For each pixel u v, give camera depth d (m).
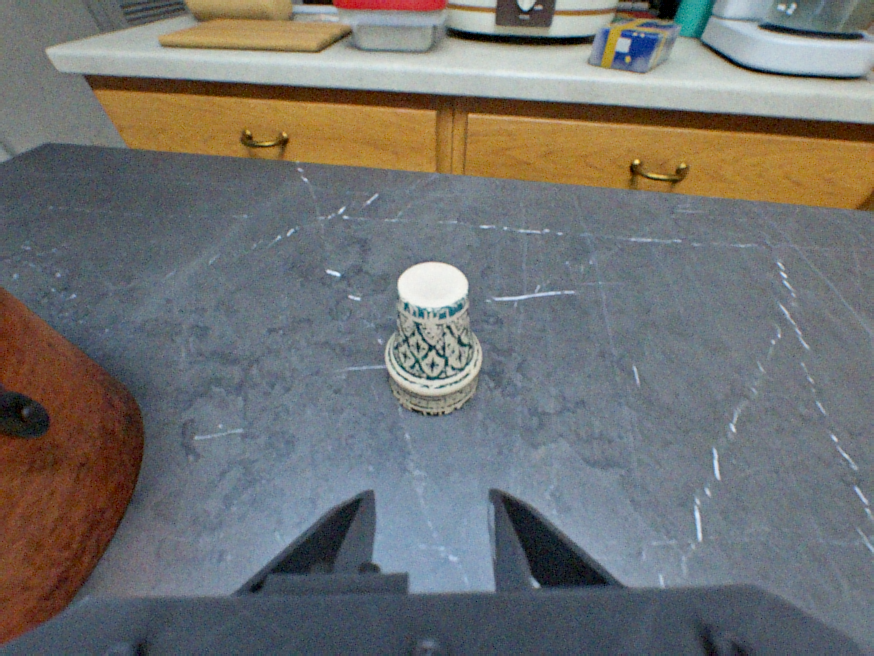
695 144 0.564
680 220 0.486
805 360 0.326
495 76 0.535
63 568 0.197
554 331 0.348
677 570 0.217
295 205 0.503
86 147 0.634
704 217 0.492
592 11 0.603
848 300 0.381
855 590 0.211
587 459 0.263
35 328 0.212
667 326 0.353
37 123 1.468
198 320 0.353
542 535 0.100
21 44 1.384
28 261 0.414
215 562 0.218
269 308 0.365
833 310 0.371
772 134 0.547
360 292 0.383
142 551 0.221
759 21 0.602
